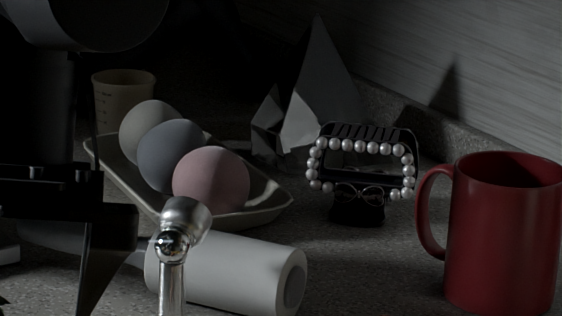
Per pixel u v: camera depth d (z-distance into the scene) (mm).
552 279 922
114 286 939
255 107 1364
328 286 955
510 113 1157
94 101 1292
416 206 983
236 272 880
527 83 1132
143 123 1133
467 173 950
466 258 913
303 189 1142
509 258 899
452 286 931
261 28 1519
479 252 905
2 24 589
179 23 1308
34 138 595
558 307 936
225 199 1024
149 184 1097
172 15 1303
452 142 1206
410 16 1267
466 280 917
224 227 1029
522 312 913
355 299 936
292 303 886
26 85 592
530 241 896
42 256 983
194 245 848
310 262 995
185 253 831
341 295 942
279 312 878
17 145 593
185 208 839
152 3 551
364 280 968
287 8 1463
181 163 1038
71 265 970
